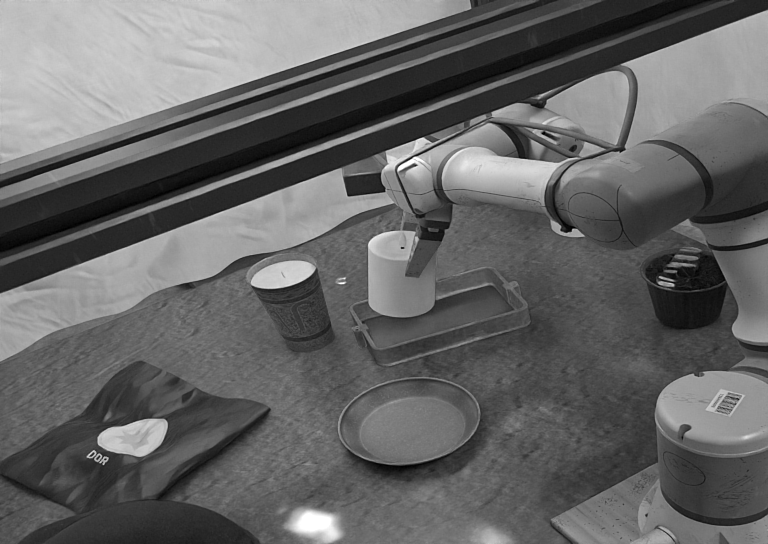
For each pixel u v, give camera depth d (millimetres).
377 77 267
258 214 1343
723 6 316
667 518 763
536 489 905
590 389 1013
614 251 1235
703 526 738
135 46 1138
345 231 1407
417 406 1033
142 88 1167
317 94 261
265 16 1189
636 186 627
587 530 840
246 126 255
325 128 275
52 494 1008
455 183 783
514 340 1109
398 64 269
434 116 284
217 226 1340
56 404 1159
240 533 864
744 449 661
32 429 1124
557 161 859
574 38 301
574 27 290
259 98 273
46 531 830
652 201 628
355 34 1262
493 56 282
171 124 264
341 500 937
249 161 269
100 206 255
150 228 258
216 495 974
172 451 997
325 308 1138
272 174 268
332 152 273
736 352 1023
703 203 659
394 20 1265
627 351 1057
